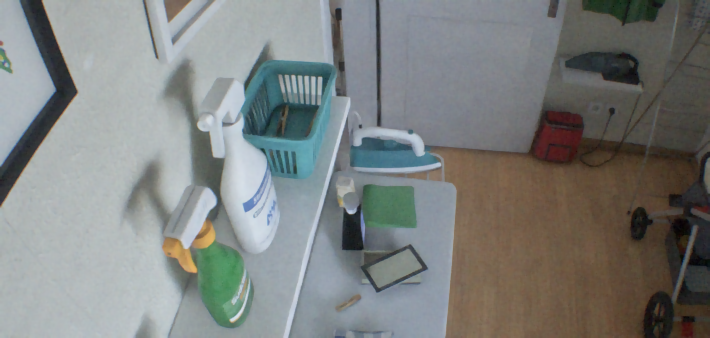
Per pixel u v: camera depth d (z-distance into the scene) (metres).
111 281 0.494
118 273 0.508
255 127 0.858
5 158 0.312
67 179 0.410
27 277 0.354
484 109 2.625
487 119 2.673
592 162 2.778
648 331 1.995
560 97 2.658
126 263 0.525
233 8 0.751
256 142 0.753
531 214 2.536
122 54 0.478
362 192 1.508
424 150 1.533
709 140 2.508
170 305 0.639
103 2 0.427
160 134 0.584
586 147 2.860
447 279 1.306
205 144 0.719
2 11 0.284
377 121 2.842
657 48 2.299
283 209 0.783
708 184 2.534
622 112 2.649
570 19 2.297
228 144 0.608
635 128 2.713
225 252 0.583
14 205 0.337
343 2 2.265
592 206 2.560
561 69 2.388
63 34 0.376
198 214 0.511
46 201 0.380
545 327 2.104
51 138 0.381
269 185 0.696
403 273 1.273
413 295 1.275
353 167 1.567
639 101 2.569
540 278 2.278
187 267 0.516
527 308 2.175
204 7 0.623
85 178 0.439
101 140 0.461
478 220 2.518
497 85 2.499
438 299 1.265
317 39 1.315
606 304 2.161
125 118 0.501
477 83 2.507
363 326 1.217
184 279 0.681
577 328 2.089
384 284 1.252
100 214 0.469
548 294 2.218
